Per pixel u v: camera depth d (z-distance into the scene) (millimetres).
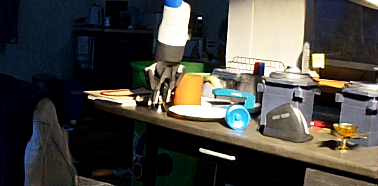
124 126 4965
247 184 1832
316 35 1531
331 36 1485
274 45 1840
